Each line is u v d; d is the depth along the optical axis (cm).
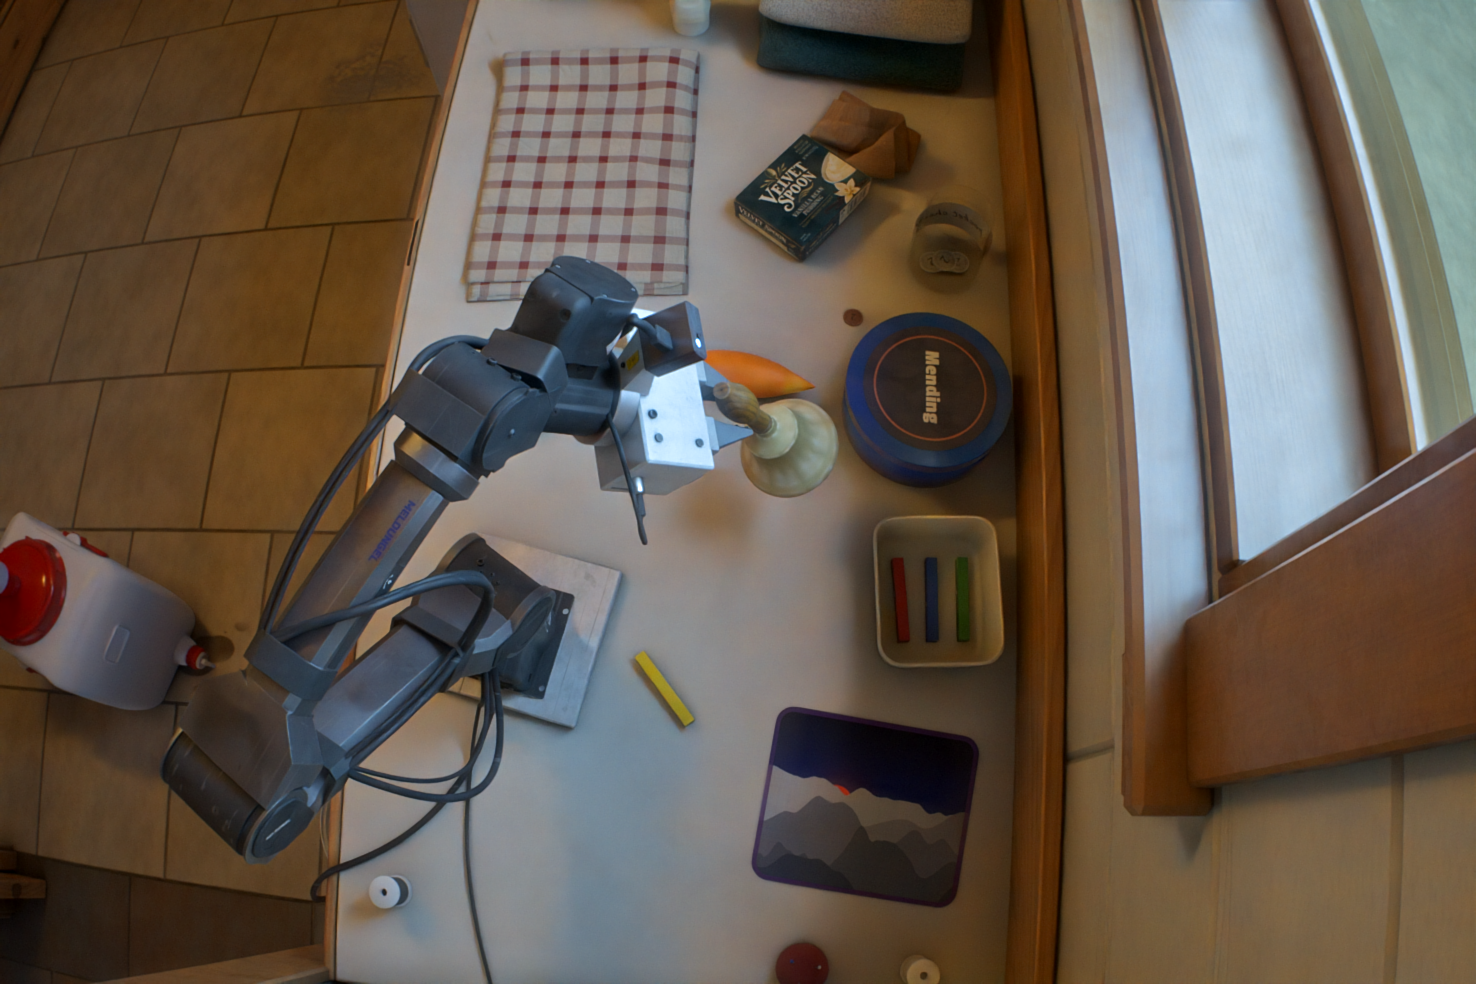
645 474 72.3
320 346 199.7
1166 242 62.3
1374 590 37.6
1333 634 41.0
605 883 95.0
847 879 95.0
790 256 105.3
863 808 96.1
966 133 108.3
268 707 59.3
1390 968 37.0
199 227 205.1
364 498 61.0
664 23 110.8
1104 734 77.9
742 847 95.6
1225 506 57.5
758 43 110.2
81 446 196.5
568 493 100.9
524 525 100.4
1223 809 55.6
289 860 183.0
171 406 197.7
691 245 105.4
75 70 215.4
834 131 105.2
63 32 218.5
